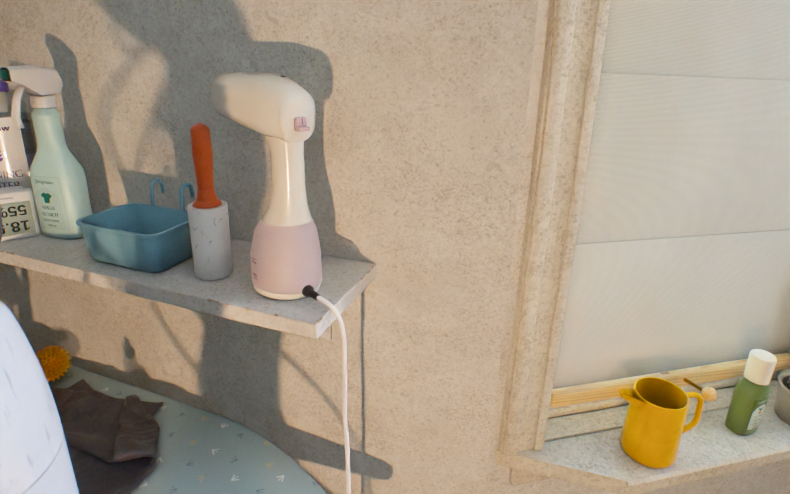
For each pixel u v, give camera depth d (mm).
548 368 727
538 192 624
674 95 680
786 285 858
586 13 571
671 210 743
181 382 982
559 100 590
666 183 725
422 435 814
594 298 760
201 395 973
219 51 728
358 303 778
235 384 930
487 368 735
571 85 596
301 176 596
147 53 773
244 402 937
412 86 647
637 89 663
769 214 795
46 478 273
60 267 705
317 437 898
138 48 776
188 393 985
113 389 975
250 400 929
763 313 867
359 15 642
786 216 806
